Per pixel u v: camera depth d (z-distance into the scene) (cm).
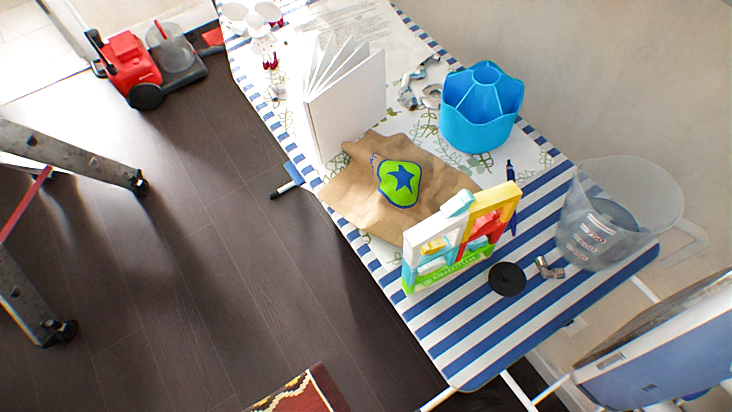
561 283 62.1
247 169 187.5
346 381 142.8
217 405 142.2
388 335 149.0
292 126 79.7
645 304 81.5
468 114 70.1
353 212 68.7
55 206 185.3
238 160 190.2
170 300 161.0
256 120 200.7
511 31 75.2
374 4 94.7
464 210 46.4
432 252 52.6
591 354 49.0
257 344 150.8
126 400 145.0
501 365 57.3
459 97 71.6
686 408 87.0
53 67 228.5
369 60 65.4
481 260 64.2
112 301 162.5
